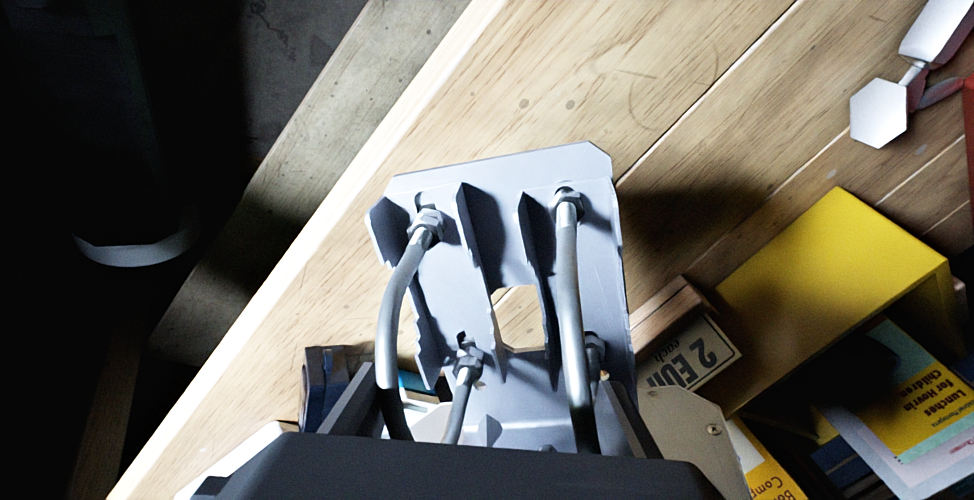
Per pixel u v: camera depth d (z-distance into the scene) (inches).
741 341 18.89
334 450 4.01
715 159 15.01
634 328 19.09
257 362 13.91
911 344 22.91
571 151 7.80
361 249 12.54
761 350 18.29
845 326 16.73
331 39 36.53
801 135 15.70
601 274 8.53
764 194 17.15
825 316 17.23
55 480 57.55
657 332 18.33
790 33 12.74
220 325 40.86
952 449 21.92
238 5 33.09
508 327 17.05
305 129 32.45
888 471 23.11
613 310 8.87
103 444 33.25
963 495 69.85
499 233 8.69
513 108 11.35
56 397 49.59
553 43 10.62
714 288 20.32
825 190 18.38
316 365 13.75
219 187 41.04
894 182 19.79
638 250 16.73
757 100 13.95
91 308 44.32
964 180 21.84
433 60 10.81
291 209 36.02
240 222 35.26
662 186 14.98
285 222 36.57
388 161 11.13
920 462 22.48
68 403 50.63
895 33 14.10
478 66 10.38
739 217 17.56
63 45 25.30
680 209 16.04
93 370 48.96
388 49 30.91
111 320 40.86
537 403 10.68
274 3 33.74
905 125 14.22
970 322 69.85
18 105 27.03
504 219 8.54
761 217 18.06
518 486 3.80
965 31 13.45
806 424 28.67
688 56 12.09
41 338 44.58
